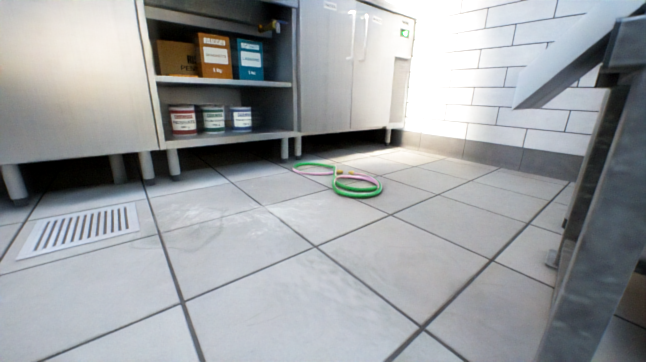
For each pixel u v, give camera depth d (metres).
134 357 0.359
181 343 0.382
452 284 0.520
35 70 0.712
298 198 0.935
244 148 1.758
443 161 1.539
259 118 1.625
